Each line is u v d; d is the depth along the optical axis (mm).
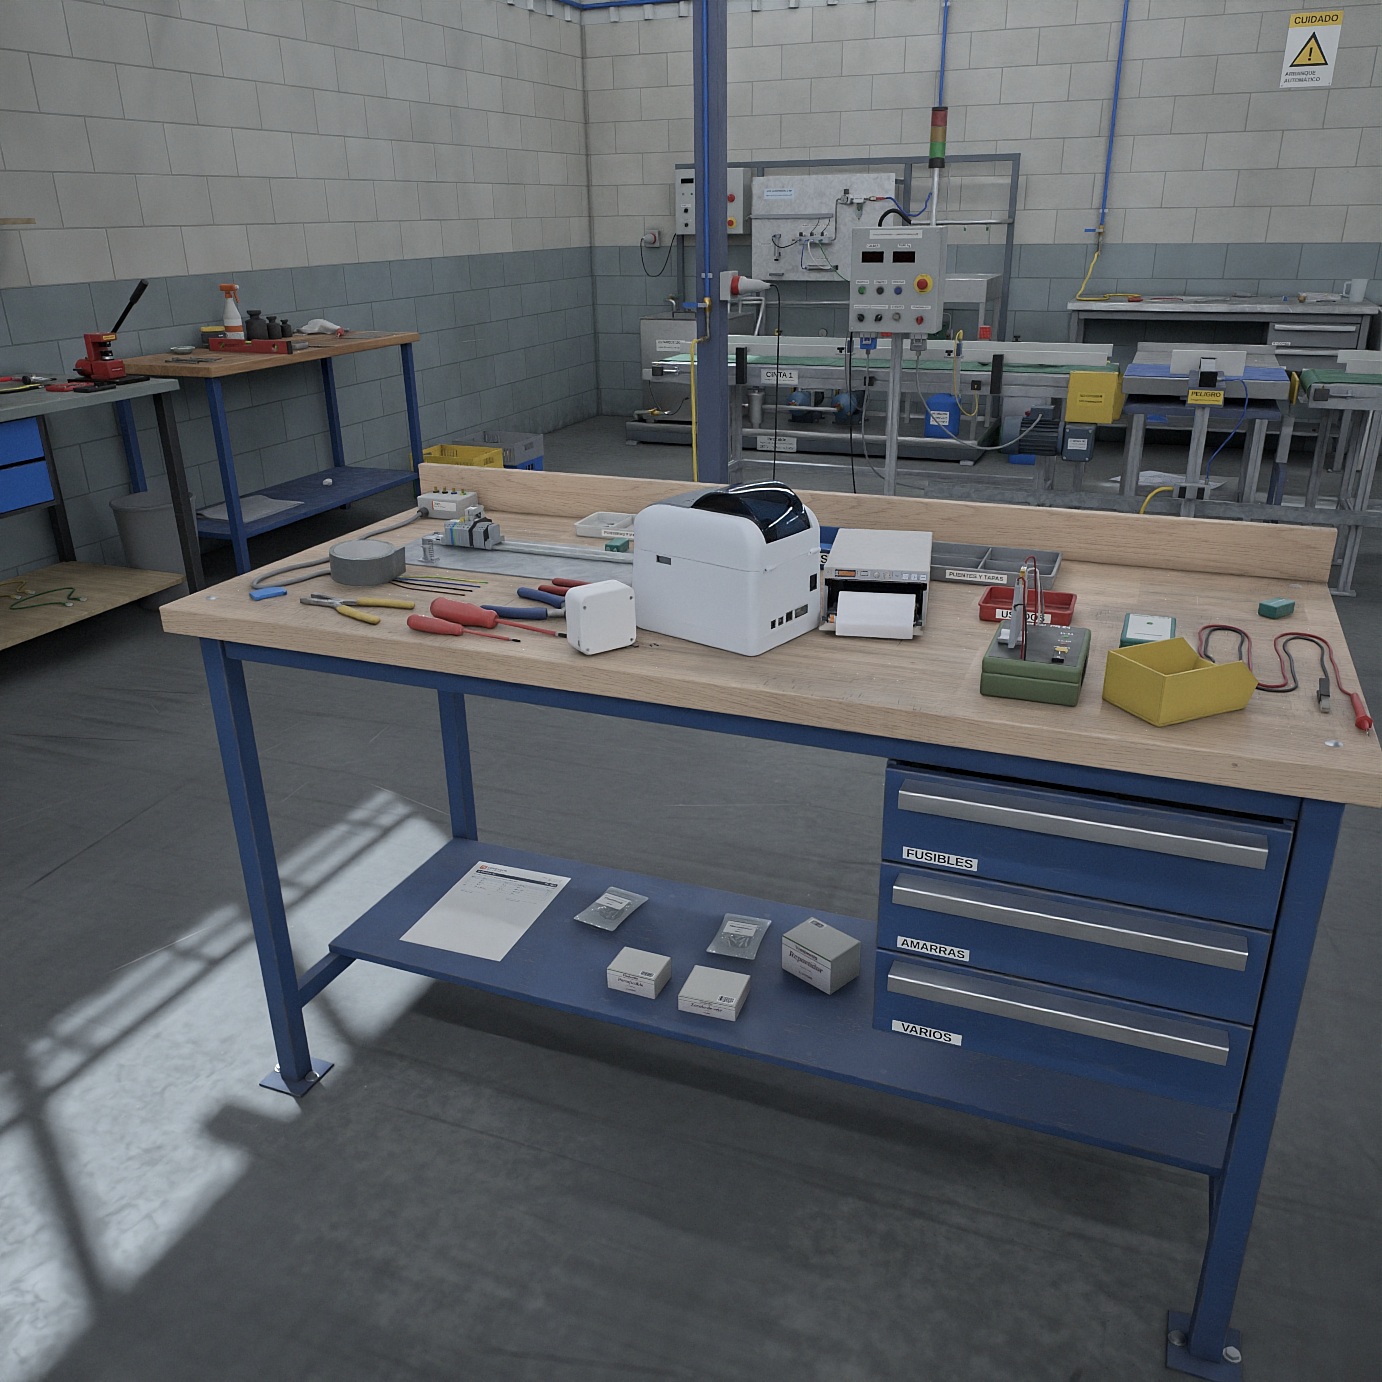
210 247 5179
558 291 8083
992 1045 1489
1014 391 4752
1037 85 7024
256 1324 1631
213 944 2487
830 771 3206
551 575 1833
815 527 1533
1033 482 4853
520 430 7853
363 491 5519
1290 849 1286
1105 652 1490
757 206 7503
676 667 1464
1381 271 6714
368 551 1866
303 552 1992
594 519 2123
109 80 4599
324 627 1627
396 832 2926
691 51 7695
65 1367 1575
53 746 3436
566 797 3087
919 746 1397
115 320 4769
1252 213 6848
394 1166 1899
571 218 8118
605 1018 1960
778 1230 1768
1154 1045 1365
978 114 7198
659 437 7686
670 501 1537
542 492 2196
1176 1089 1413
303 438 5895
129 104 4697
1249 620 1595
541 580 1819
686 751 3338
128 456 4853
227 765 1850
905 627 1528
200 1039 2200
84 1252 1750
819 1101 2022
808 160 7528
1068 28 6860
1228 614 1620
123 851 2858
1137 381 4609
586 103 8076
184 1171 1895
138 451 4863
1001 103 7130
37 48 4302
